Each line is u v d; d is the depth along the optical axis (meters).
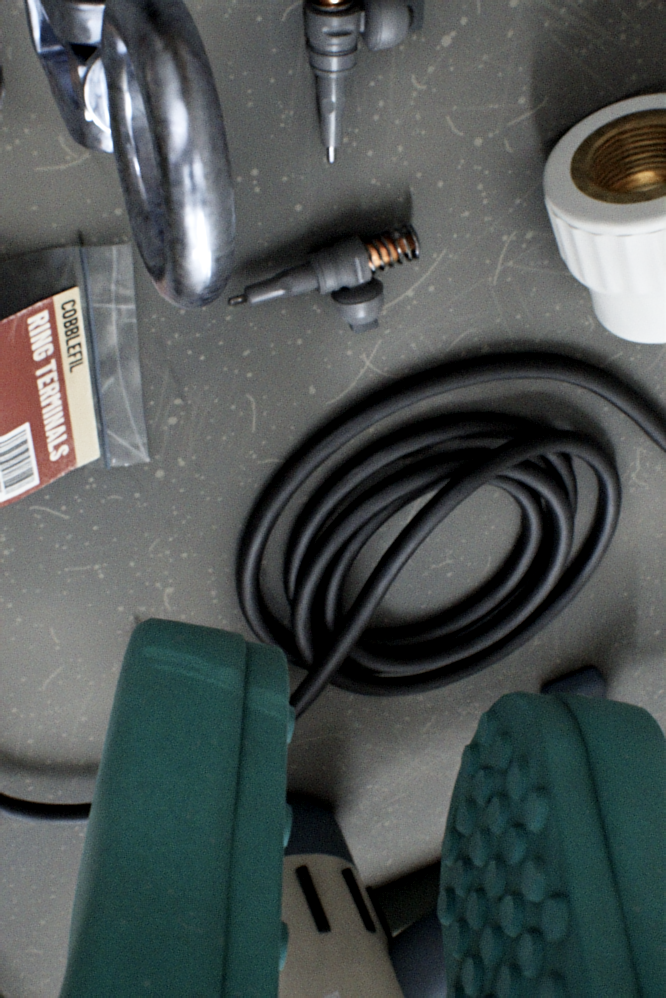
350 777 0.460
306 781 0.450
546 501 0.372
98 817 0.073
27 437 0.281
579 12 0.276
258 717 0.078
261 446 0.330
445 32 0.267
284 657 0.085
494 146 0.292
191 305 0.156
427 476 0.345
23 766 0.385
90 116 0.171
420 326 0.322
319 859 0.427
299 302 0.302
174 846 0.068
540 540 0.392
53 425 0.287
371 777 0.465
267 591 0.371
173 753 0.073
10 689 0.358
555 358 0.342
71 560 0.333
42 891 0.436
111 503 0.324
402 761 0.465
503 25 0.271
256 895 0.068
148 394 0.304
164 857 0.068
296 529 0.351
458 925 0.091
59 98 0.184
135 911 0.065
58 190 0.259
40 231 0.264
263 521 0.340
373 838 0.497
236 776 0.073
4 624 0.340
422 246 0.304
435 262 0.309
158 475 0.323
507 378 0.337
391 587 0.391
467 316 0.325
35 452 0.286
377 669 0.395
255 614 0.365
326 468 0.344
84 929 0.065
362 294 0.292
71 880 0.438
